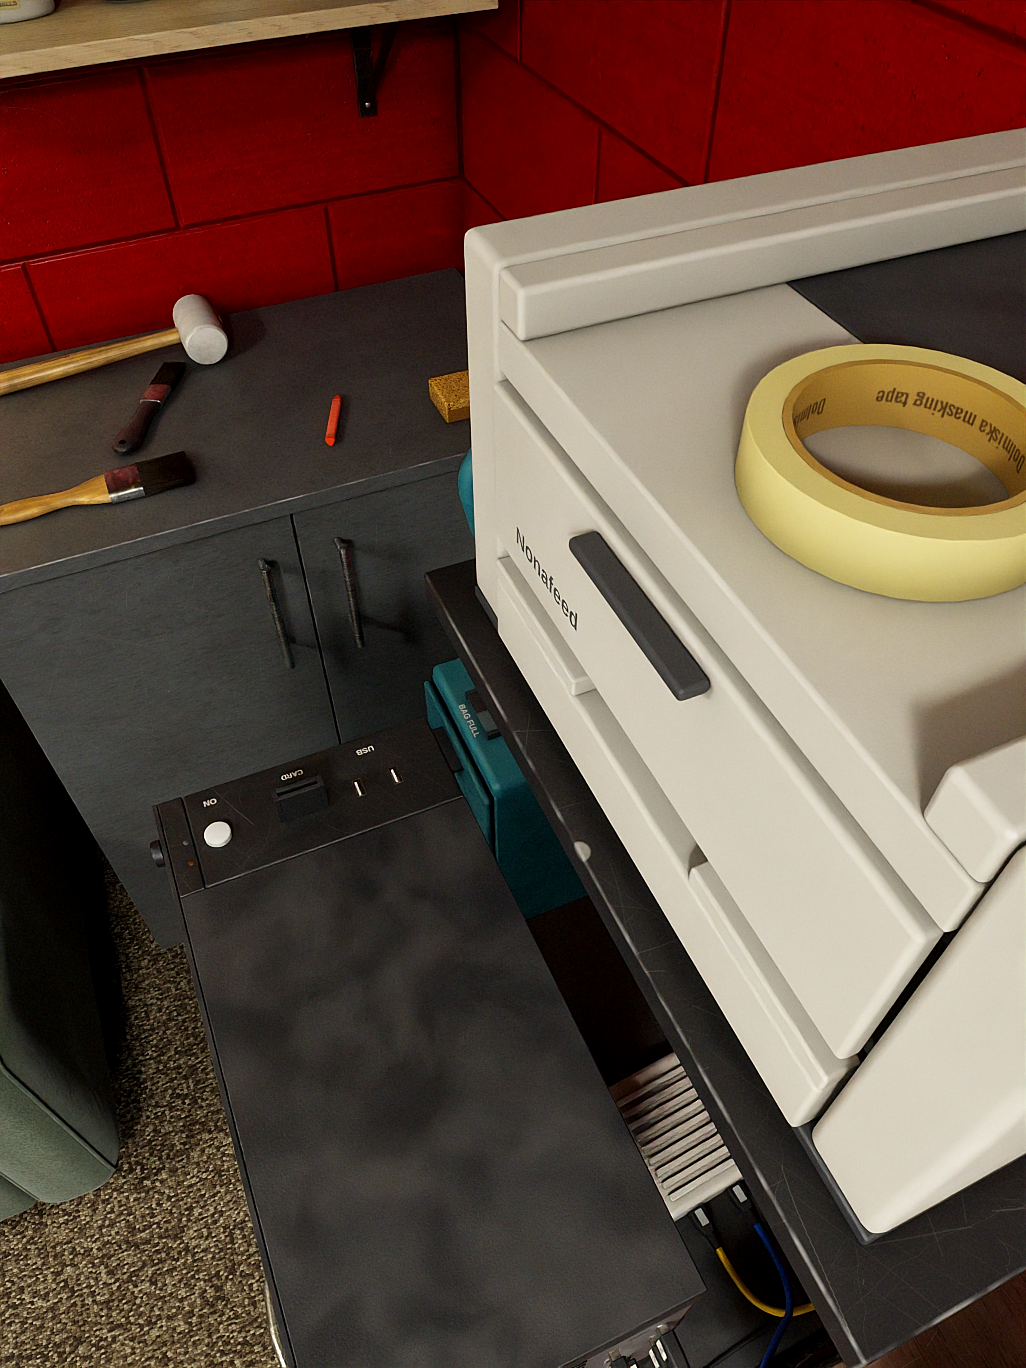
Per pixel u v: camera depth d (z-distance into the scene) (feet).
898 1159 0.969
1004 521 0.895
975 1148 0.846
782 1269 2.412
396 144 4.395
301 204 4.411
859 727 0.836
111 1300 4.453
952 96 1.981
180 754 4.372
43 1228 4.651
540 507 1.319
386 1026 1.675
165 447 3.852
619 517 1.125
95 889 5.872
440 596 1.829
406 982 1.727
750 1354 2.330
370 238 4.652
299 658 4.258
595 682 1.328
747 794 1.008
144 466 3.690
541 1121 1.571
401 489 3.842
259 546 3.755
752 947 1.143
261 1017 1.685
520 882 4.238
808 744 0.893
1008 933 0.711
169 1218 4.686
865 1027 0.938
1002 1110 0.785
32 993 3.863
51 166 3.900
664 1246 1.450
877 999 0.892
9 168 3.844
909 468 1.075
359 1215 1.479
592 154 3.419
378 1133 1.559
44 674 3.758
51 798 5.330
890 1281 1.092
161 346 4.221
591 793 1.537
